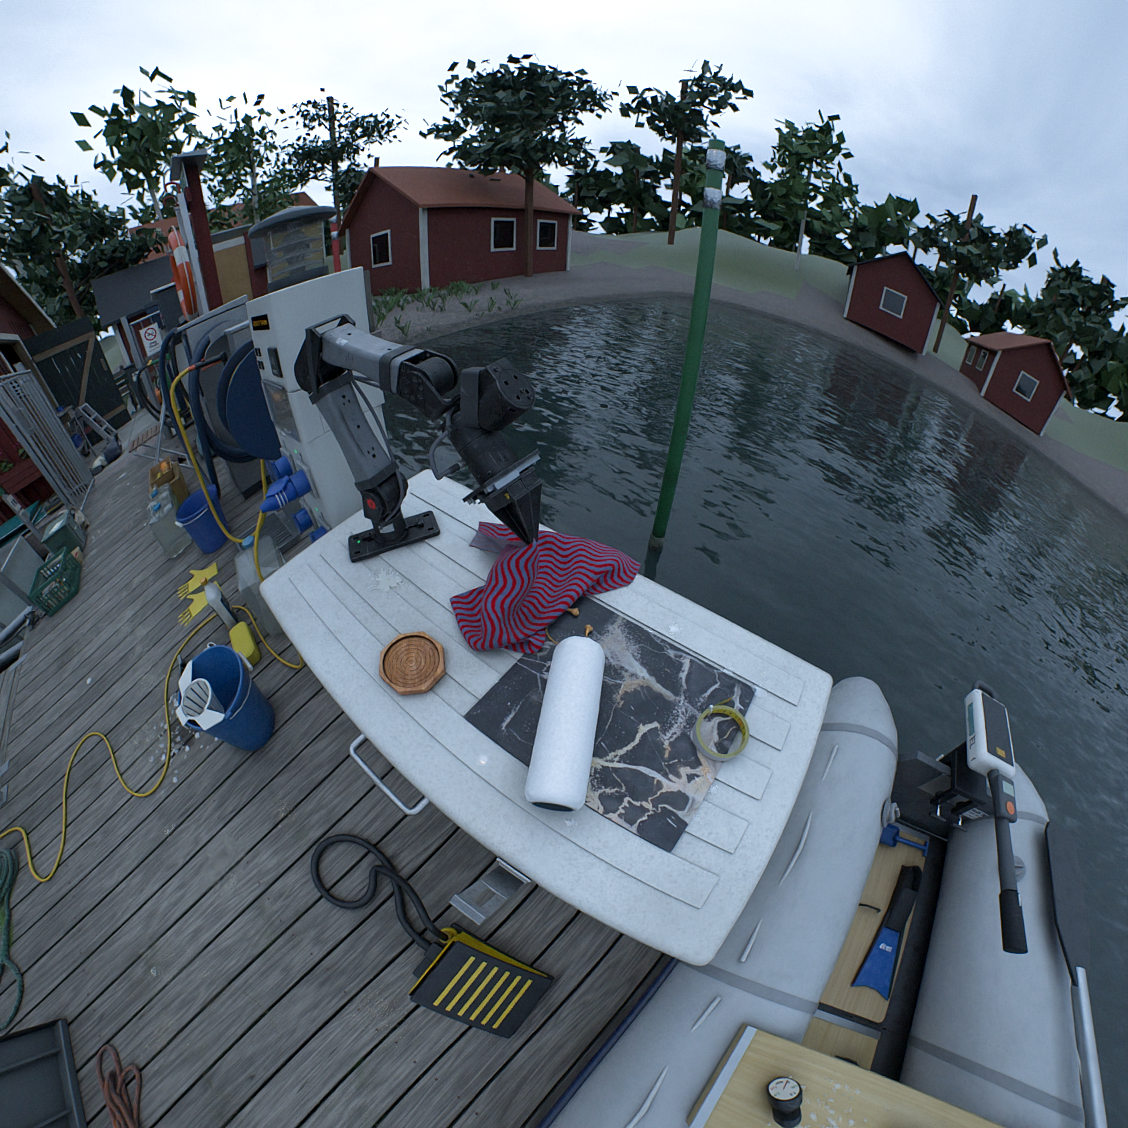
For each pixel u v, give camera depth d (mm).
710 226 1065
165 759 733
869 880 626
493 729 497
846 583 2123
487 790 440
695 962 274
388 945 557
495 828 405
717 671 571
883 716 720
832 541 2408
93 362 2514
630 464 2897
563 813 422
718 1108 175
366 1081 277
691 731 502
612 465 2872
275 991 375
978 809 524
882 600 2024
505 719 509
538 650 591
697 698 539
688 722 512
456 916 652
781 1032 259
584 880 361
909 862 627
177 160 680
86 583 1184
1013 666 1547
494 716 511
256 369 892
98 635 977
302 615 608
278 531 1549
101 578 1231
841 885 447
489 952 548
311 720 987
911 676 1612
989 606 1978
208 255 1204
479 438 486
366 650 570
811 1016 284
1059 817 757
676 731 503
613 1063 293
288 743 915
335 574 682
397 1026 406
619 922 320
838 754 682
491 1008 435
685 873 361
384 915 617
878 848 691
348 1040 339
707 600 2003
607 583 693
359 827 784
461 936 563
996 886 353
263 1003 342
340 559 707
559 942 622
